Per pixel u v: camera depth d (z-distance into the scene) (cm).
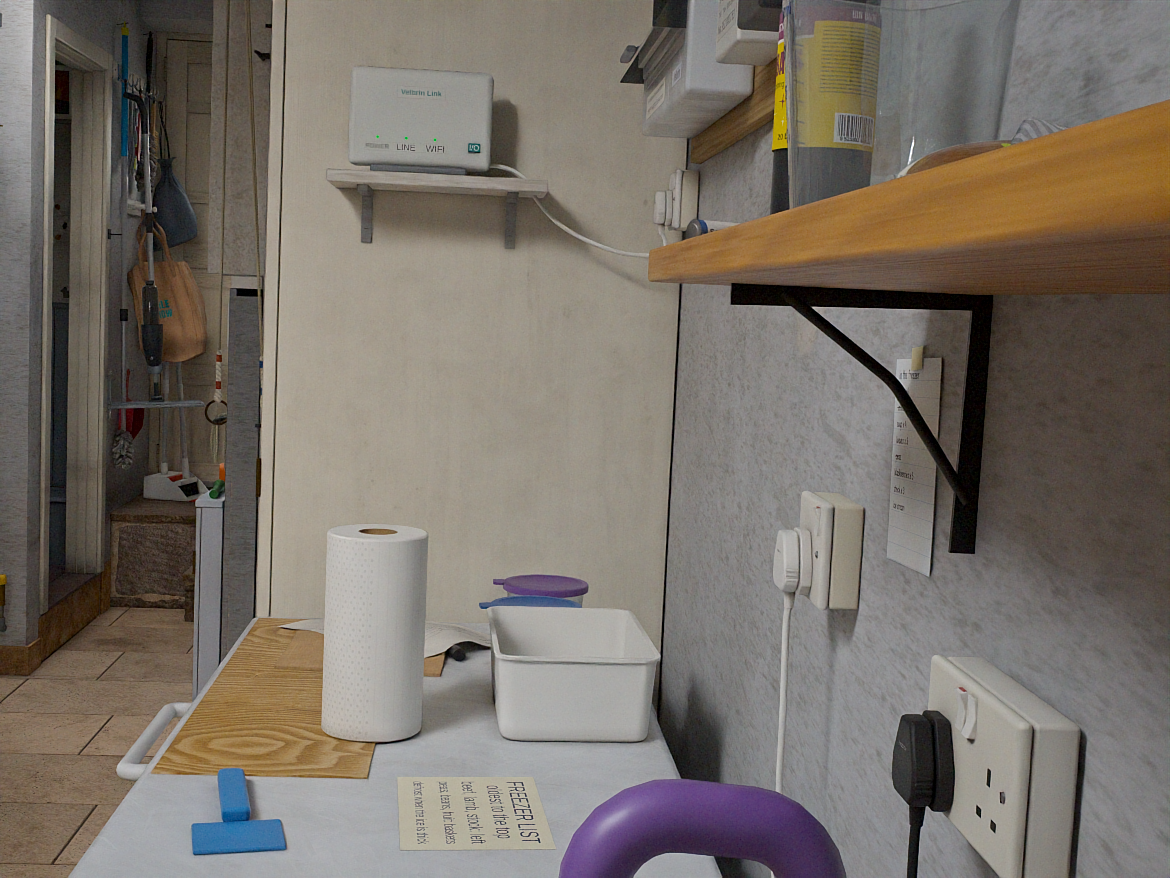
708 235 72.1
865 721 113.8
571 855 55.8
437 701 178.2
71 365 573.8
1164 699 65.6
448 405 227.2
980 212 32.6
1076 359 76.6
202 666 375.0
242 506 370.4
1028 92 84.8
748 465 166.7
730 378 181.4
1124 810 69.1
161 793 141.5
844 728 119.9
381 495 227.8
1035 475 81.5
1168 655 65.4
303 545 227.7
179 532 604.0
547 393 228.0
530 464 228.9
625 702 163.7
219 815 136.4
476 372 227.0
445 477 228.2
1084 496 74.9
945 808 82.7
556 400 228.2
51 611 522.6
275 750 155.7
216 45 377.6
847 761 118.7
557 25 222.7
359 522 228.0
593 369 228.1
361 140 214.2
